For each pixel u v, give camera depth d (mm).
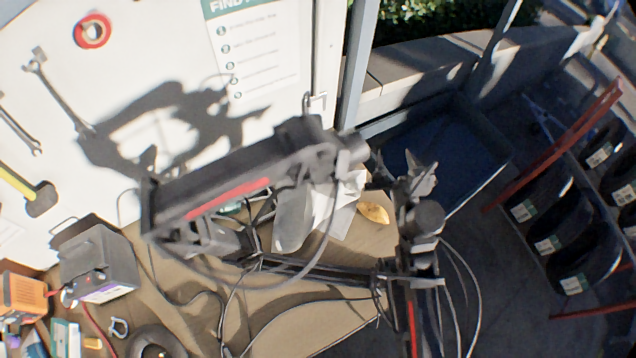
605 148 668
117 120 446
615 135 611
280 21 479
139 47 360
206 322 597
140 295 619
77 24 249
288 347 572
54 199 403
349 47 638
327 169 345
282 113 741
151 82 433
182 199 278
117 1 268
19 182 316
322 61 645
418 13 1483
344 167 363
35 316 460
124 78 387
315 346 574
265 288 262
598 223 989
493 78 1570
